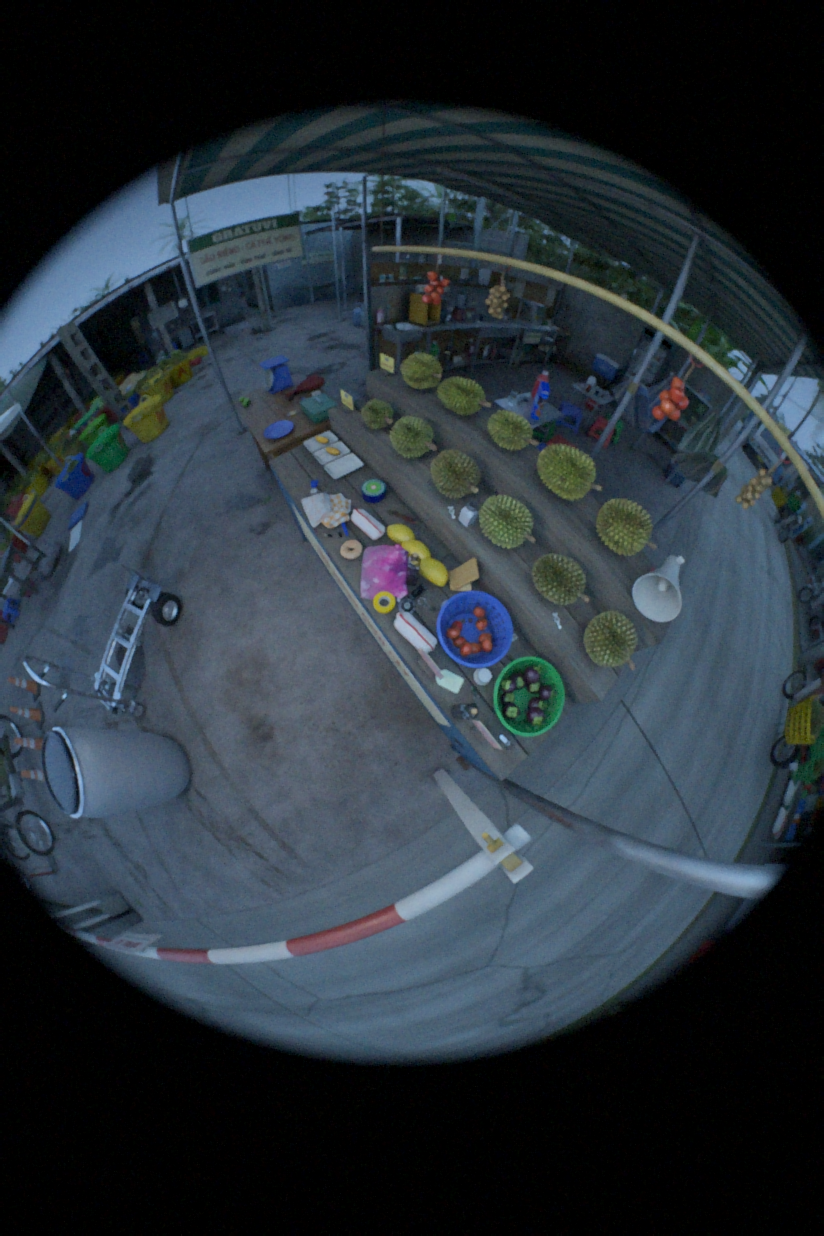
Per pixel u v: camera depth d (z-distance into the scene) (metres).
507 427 0.875
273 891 0.965
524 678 0.856
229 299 4.922
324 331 4.387
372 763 1.424
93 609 1.712
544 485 0.903
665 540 2.211
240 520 2.127
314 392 1.669
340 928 0.363
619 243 0.851
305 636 1.739
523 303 3.009
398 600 1.022
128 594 1.514
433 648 0.909
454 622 0.962
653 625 0.681
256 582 1.890
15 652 1.300
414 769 1.413
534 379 3.525
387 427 1.239
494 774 0.776
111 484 2.457
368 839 1.210
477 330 2.796
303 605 1.828
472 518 0.955
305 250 4.649
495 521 0.854
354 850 1.171
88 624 1.644
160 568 1.920
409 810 1.301
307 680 1.620
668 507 2.453
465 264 3.802
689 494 1.074
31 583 1.682
